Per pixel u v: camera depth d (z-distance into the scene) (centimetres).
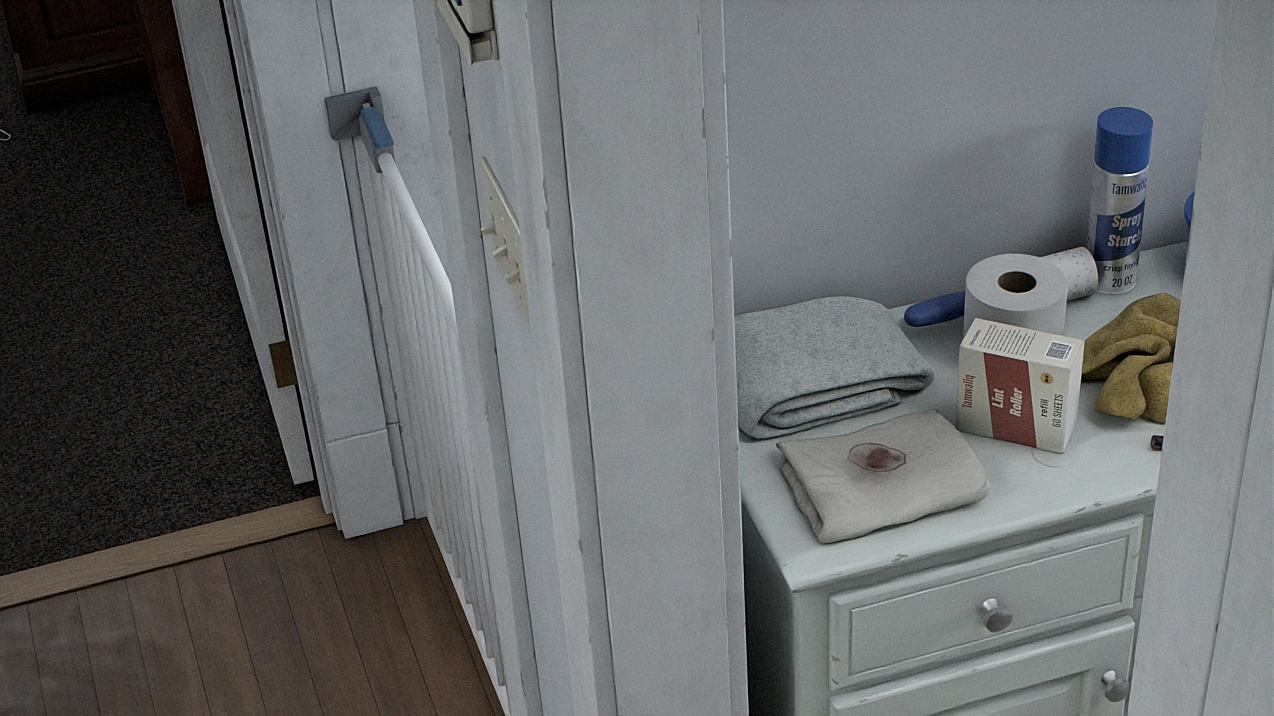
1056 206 251.1
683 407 199.3
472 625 339.5
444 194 231.1
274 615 351.0
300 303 331.1
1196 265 74.4
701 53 175.4
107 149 458.3
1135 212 243.9
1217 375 75.0
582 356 192.3
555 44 171.0
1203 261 73.8
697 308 192.3
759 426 233.3
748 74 225.5
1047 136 244.0
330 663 342.6
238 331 408.0
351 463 353.9
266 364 364.6
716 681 224.6
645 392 196.6
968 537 221.7
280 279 334.9
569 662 231.2
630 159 179.8
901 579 223.9
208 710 336.0
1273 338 70.6
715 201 186.2
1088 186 250.8
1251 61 67.2
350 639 346.4
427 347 308.1
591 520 205.3
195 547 362.9
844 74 229.5
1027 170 246.2
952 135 239.5
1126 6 235.7
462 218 225.5
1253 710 79.2
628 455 200.8
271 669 342.1
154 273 423.3
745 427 232.3
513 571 260.1
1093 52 238.4
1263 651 77.2
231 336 406.9
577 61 172.0
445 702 335.7
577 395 194.9
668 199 183.7
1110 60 239.9
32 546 365.4
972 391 229.4
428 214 328.8
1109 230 245.3
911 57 230.9
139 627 350.0
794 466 226.5
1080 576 232.2
